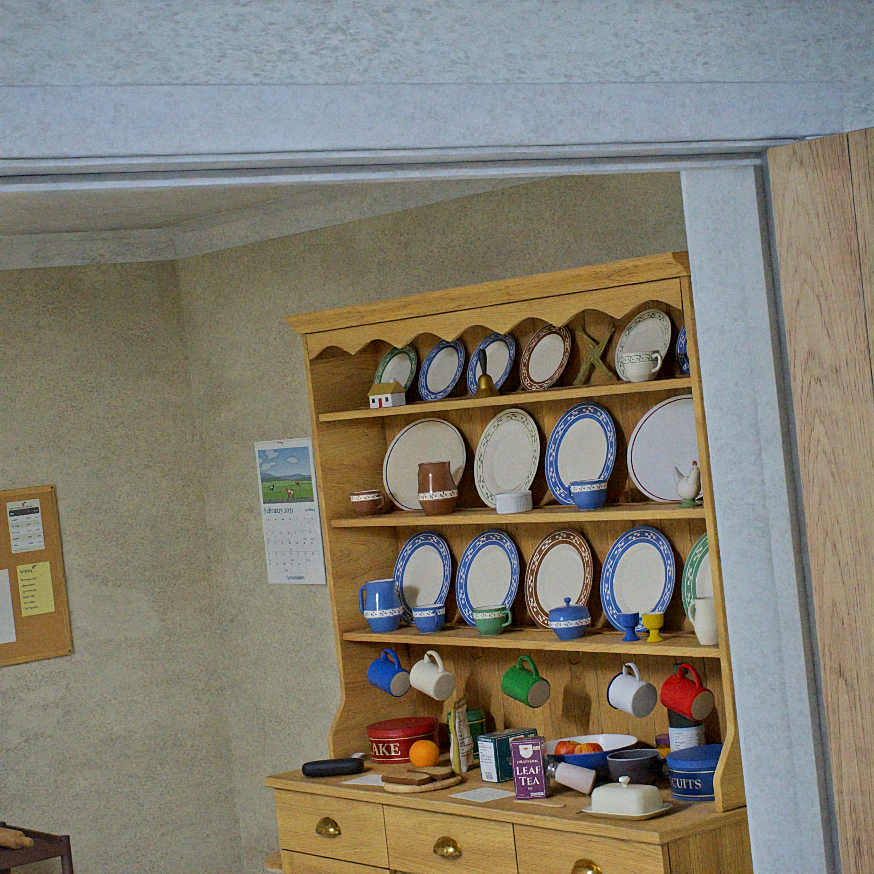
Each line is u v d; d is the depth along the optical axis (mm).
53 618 6480
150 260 6735
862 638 1995
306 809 5610
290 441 6391
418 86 1782
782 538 2105
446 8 1821
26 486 6460
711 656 4737
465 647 5775
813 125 2058
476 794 5156
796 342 2021
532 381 5351
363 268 6027
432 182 5711
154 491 6714
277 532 6490
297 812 5645
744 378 2141
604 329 5219
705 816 4636
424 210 5784
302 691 6482
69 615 6524
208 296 6678
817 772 2102
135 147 1628
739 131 2001
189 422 6798
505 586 5570
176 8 1667
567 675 5455
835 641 2020
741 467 2156
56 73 1604
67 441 6546
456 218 5680
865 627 1991
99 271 6636
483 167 1893
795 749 2120
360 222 6016
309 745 6481
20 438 6456
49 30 1602
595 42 1917
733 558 2178
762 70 2038
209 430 6751
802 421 2025
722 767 4664
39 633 6450
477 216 5610
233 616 6748
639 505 5049
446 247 5725
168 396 6758
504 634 5409
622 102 1914
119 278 6675
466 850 5085
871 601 1983
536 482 5476
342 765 5604
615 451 5167
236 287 6548
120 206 5896
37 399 6494
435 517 5473
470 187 5608
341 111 1736
